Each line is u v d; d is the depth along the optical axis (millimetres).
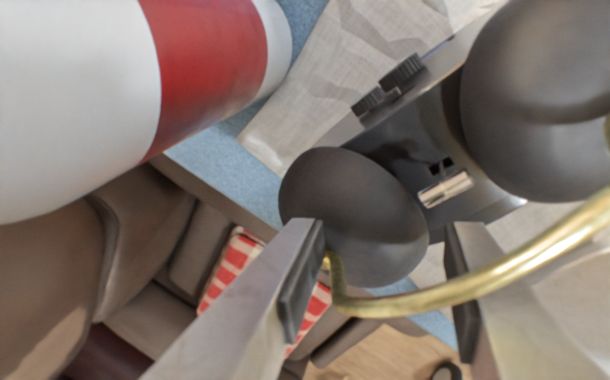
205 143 262
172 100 104
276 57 182
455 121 90
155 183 686
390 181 89
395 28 188
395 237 88
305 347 1003
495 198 96
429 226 107
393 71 133
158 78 94
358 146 103
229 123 248
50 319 486
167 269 1042
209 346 50
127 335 993
